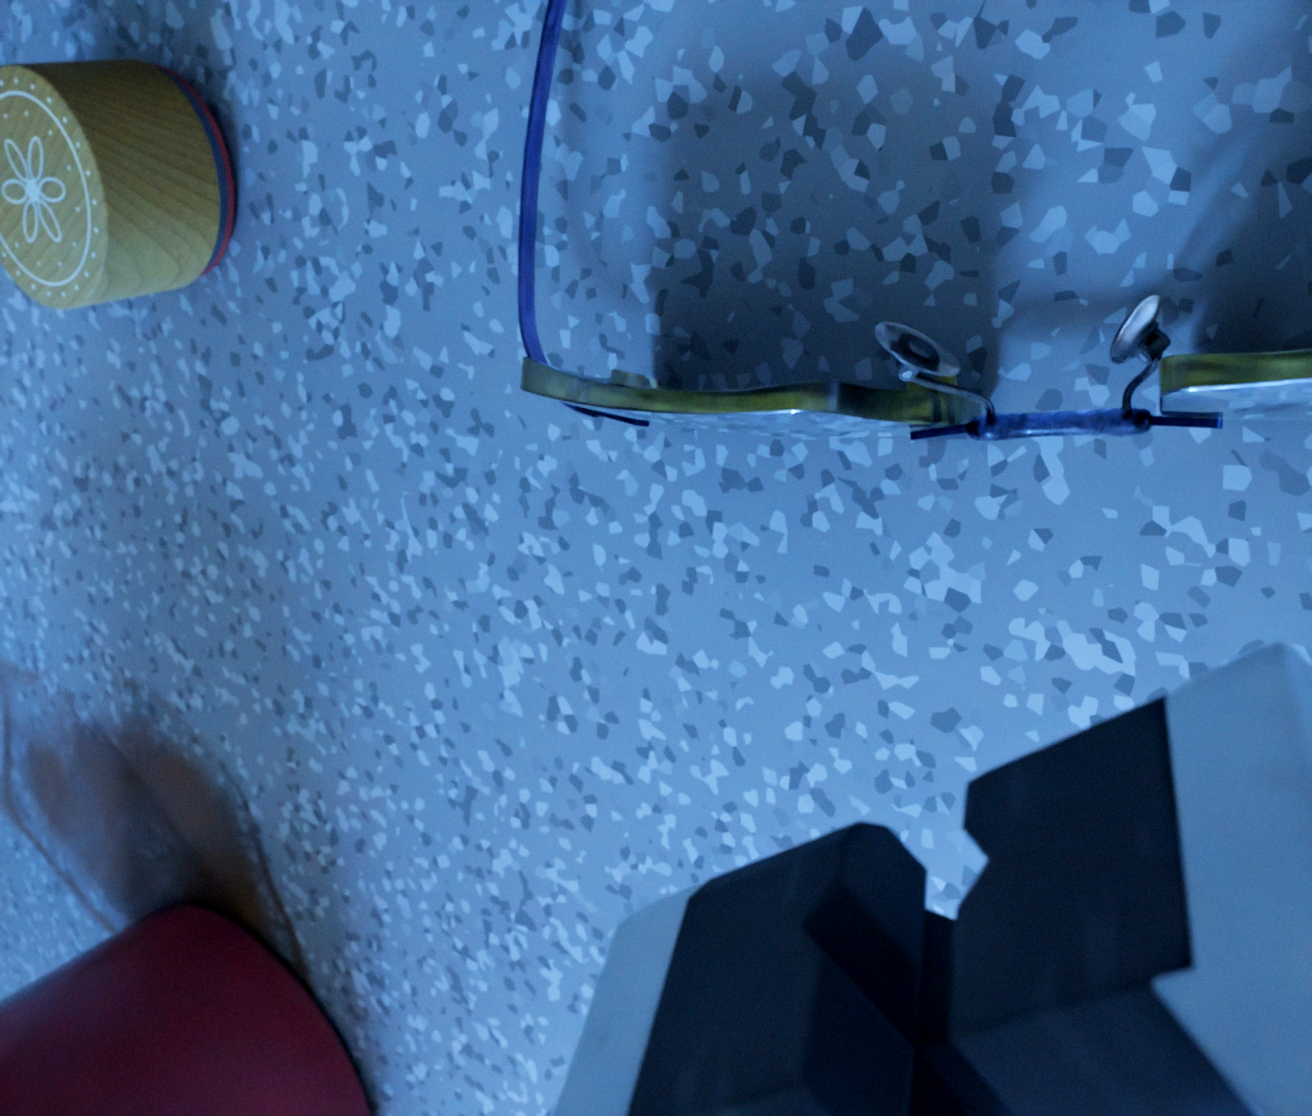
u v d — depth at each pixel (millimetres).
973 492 156
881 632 169
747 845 193
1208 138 130
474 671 216
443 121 185
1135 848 51
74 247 202
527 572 202
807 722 180
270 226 212
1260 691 53
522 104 176
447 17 179
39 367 264
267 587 242
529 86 175
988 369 150
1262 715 52
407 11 182
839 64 149
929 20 142
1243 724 52
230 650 255
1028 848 55
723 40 156
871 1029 59
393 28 185
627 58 165
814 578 172
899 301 154
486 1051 247
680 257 169
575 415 187
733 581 180
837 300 158
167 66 214
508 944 233
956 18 140
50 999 263
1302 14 122
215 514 245
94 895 322
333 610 233
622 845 209
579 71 169
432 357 200
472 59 179
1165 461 142
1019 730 162
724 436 174
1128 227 137
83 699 295
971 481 155
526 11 171
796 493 170
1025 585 155
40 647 299
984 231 145
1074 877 52
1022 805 58
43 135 198
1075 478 148
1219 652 145
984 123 142
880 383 158
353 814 248
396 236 197
